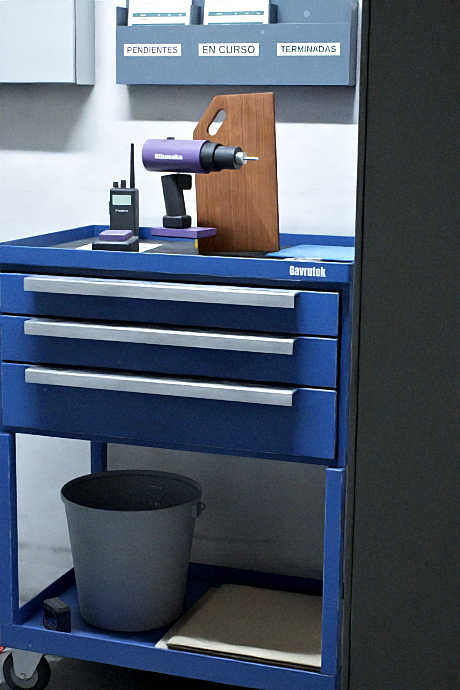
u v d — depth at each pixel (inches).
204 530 111.95
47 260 90.99
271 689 90.99
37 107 110.96
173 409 89.87
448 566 11.99
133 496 107.40
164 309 88.79
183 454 111.45
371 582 12.30
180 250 99.27
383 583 12.26
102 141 109.23
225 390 86.86
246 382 87.92
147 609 99.54
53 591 106.13
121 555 97.79
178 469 111.88
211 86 104.80
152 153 93.09
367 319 11.87
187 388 87.77
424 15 11.21
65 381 90.84
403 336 11.77
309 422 86.66
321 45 98.73
